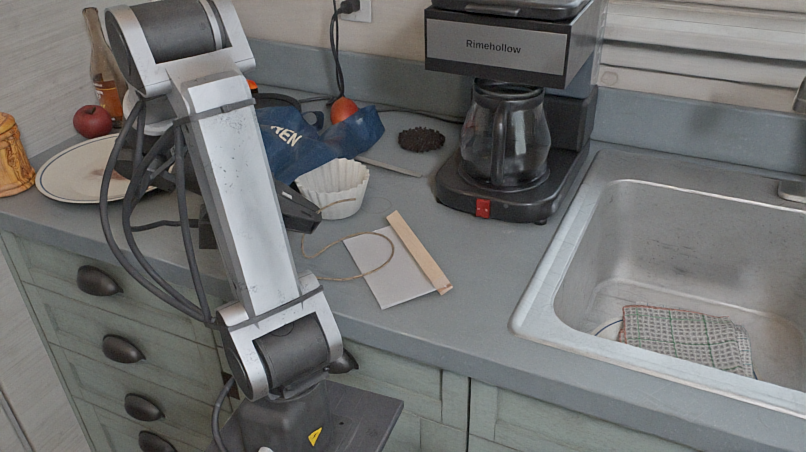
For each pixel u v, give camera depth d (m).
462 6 0.883
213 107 0.514
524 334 0.818
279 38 1.463
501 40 0.885
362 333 0.863
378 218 1.048
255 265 0.566
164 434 1.347
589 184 1.113
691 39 1.051
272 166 1.092
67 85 1.308
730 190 1.088
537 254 0.960
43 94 1.266
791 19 1.087
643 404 0.728
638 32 1.079
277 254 0.576
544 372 0.770
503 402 0.881
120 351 1.200
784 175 1.129
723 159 1.168
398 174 1.163
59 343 1.332
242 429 0.625
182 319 1.099
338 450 0.676
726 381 0.749
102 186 0.608
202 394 1.194
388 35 1.346
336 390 0.743
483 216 1.026
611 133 1.230
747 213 1.069
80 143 1.239
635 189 1.129
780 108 1.105
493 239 0.993
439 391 0.925
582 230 1.003
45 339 1.350
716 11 1.127
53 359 1.382
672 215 1.123
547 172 1.063
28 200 1.120
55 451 1.485
